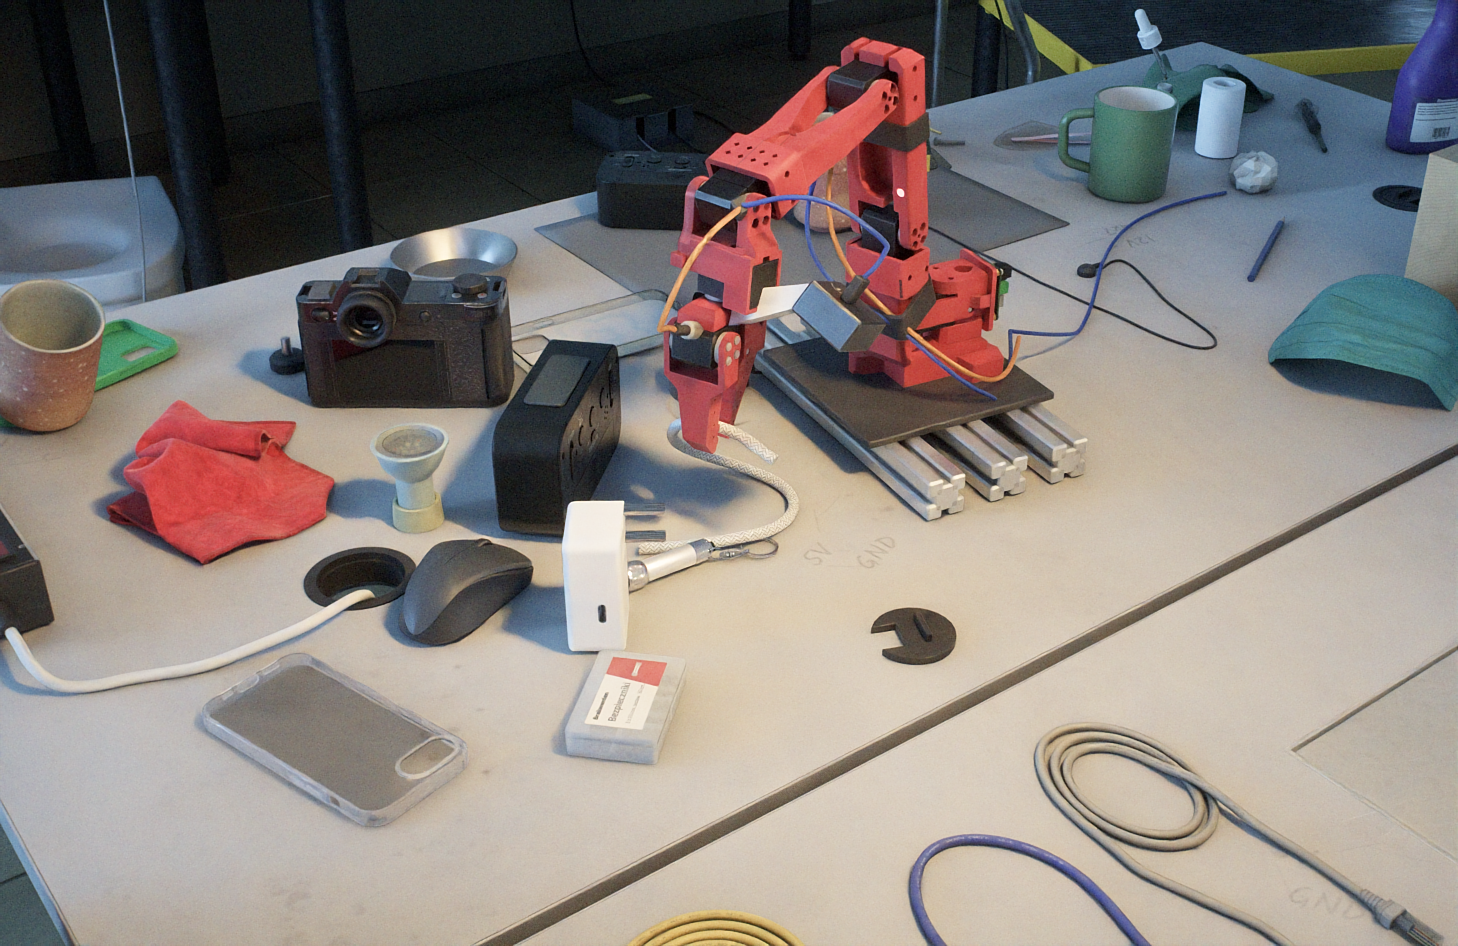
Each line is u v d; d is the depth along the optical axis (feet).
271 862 2.828
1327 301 4.496
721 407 3.595
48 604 3.345
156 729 3.111
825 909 2.773
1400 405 4.345
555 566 3.604
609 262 4.955
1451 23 5.774
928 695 3.264
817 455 4.039
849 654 3.368
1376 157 5.932
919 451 3.874
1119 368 4.478
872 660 3.354
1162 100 5.508
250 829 2.894
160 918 2.714
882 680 3.300
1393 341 4.326
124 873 2.796
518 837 2.896
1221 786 3.062
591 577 3.241
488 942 2.698
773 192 3.354
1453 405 4.342
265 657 3.304
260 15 12.052
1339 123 6.233
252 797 2.962
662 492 3.874
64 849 2.840
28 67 11.212
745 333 3.476
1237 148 5.891
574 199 5.379
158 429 3.775
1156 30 5.758
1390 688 3.328
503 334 4.131
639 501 3.838
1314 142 6.047
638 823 2.935
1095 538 3.761
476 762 3.058
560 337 4.515
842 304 3.300
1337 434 4.203
